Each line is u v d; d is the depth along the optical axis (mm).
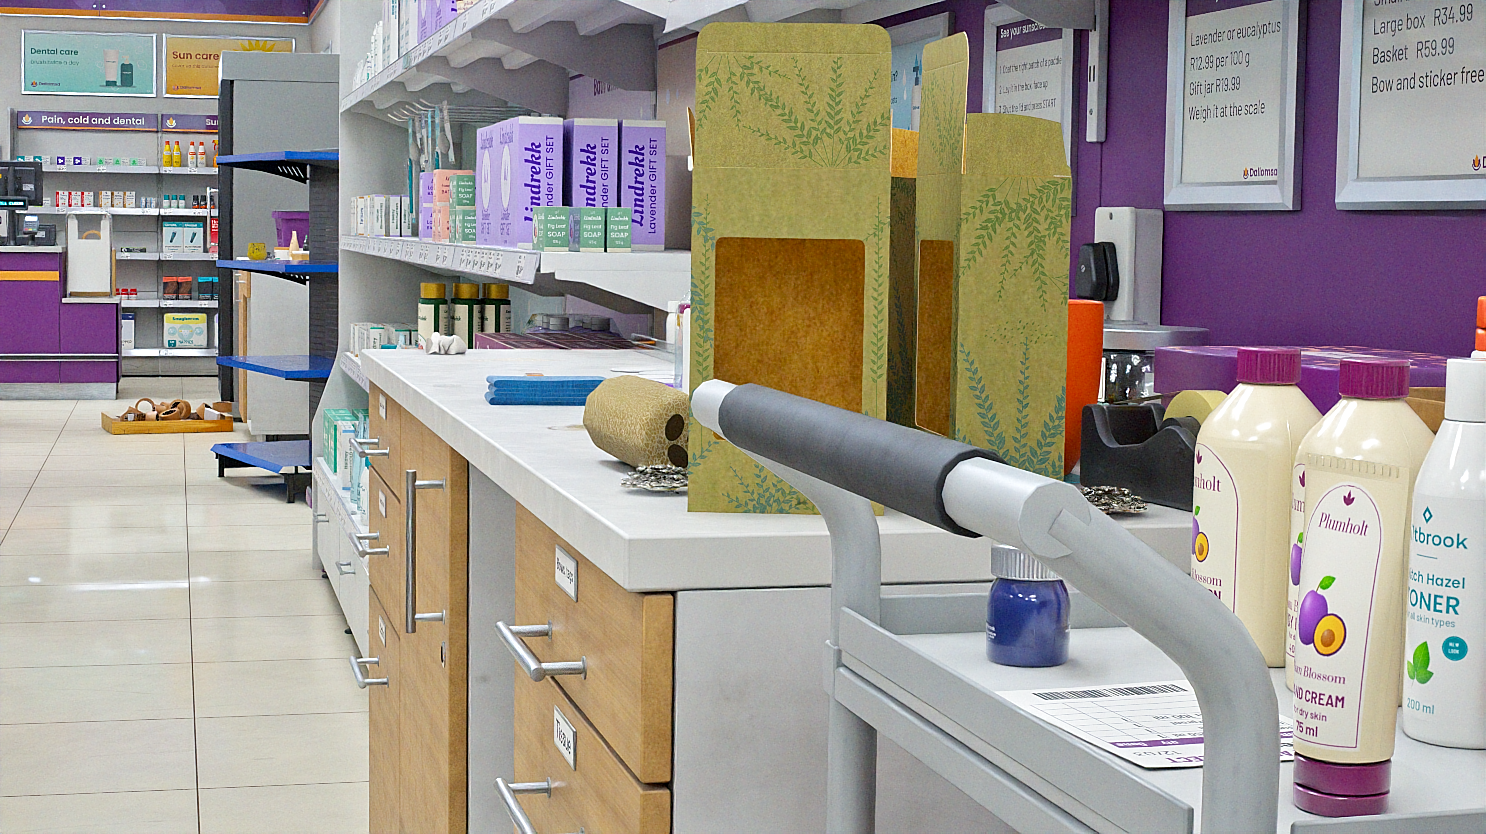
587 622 1348
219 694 4863
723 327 1340
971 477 710
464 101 5582
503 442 1670
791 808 1218
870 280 1264
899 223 1443
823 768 1221
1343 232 1717
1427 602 887
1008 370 1301
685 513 1274
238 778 4132
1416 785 822
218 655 5300
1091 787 787
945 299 1412
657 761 1198
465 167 6409
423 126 5193
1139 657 1067
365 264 6463
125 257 14453
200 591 6209
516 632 1472
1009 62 2392
